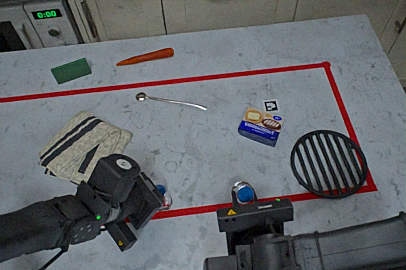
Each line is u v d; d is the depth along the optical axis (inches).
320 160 36.30
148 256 32.55
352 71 42.83
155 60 44.04
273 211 24.54
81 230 23.42
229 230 24.77
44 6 46.22
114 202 24.83
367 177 36.08
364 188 35.52
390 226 18.27
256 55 44.25
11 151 38.03
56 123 39.70
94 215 24.86
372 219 33.98
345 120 39.44
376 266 18.22
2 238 19.23
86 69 42.23
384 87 41.61
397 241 17.85
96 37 51.10
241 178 36.20
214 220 34.11
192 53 44.53
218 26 53.22
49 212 22.21
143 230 33.72
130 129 39.20
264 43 45.22
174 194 35.45
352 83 41.95
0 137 38.90
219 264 22.77
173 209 34.69
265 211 24.48
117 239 29.61
